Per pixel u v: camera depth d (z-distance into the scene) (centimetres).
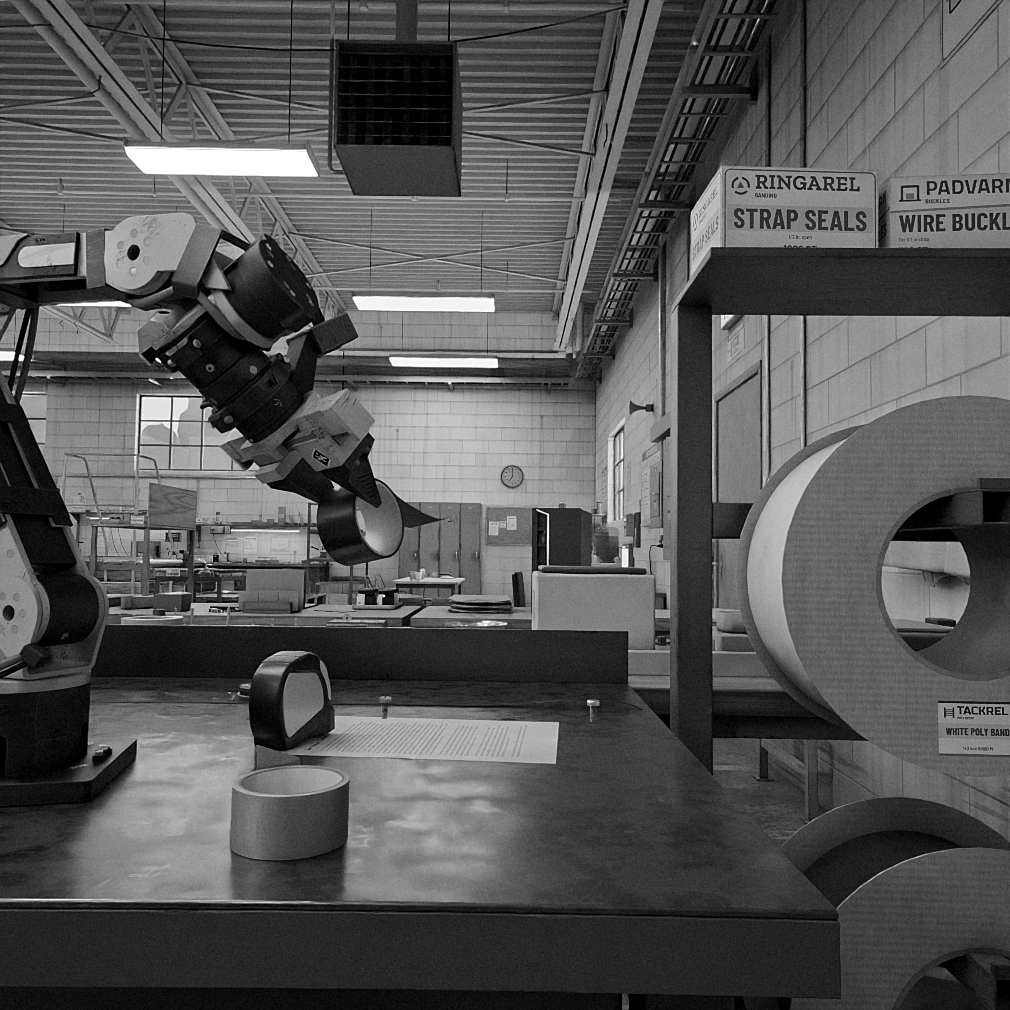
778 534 101.2
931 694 92.5
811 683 99.8
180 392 1303.5
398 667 119.4
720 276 105.6
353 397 60.3
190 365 60.8
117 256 61.4
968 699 92.4
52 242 63.8
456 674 119.3
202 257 58.3
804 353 380.6
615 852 51.5
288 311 59.1
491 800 61.9
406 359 1183.0
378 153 456.1
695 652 114.7
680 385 116.9
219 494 1293.9
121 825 55.6
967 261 99.7
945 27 263.7
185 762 72.0
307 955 43.6
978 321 242.1
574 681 119.1
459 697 105.8
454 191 502.0
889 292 111.3
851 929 91.1
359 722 89.4
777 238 103.6
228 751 76.1
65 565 68.7
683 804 61.6
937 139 267.5
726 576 515.0
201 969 43.6
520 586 779.3
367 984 43.5
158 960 43.7
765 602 104.4
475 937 43.6
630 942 43.6
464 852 51.1
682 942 43.5
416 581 948.2
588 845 52.7
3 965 43.7
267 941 43.7
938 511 97.2
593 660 119.3
